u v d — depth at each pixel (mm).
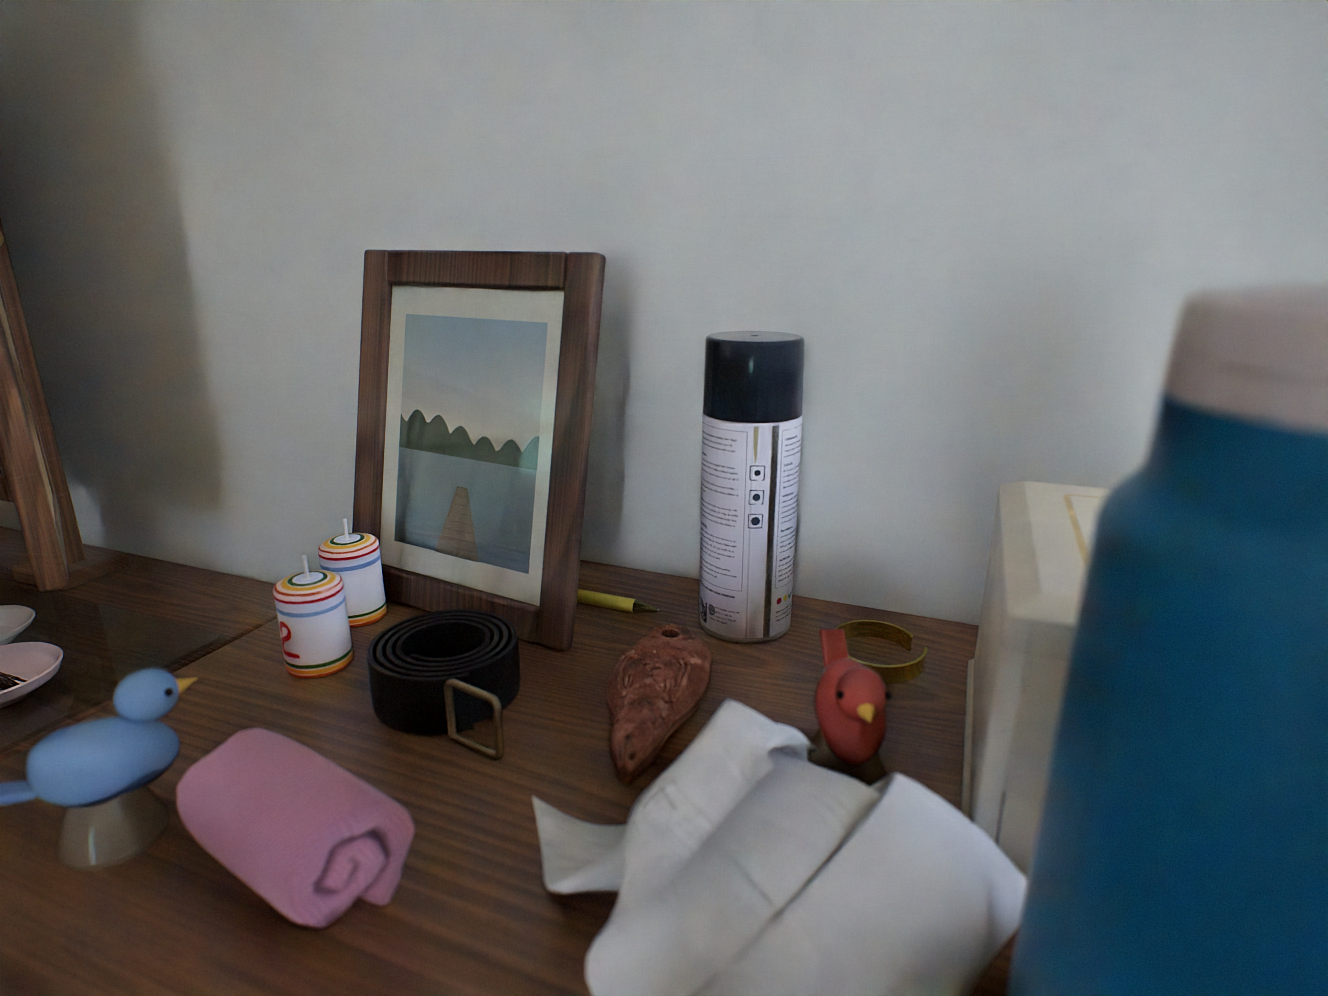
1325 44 404
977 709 395
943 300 507
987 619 404
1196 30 421
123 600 784
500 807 377
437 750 418
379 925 312
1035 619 290
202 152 698
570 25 544
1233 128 427
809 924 289
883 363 533
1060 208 468
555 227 593
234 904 321
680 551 635
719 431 492
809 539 590
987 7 453
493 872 338
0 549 912
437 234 633
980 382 513
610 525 653
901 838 293
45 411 788
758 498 497
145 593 800
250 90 660
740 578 515
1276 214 431
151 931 309
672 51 524
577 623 557
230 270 726
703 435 510
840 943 284
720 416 489
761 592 518
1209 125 431
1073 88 449
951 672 495
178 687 362
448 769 403
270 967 294
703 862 312
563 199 584
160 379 805
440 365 553
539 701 463
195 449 816
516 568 535
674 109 535
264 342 737
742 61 510
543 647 524
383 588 565
